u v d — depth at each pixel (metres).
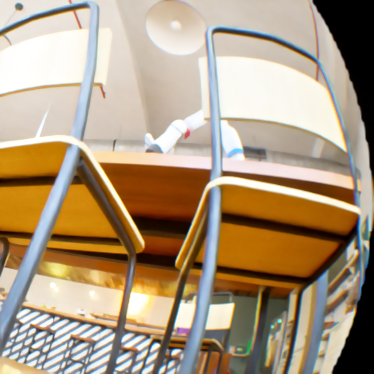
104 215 0.577
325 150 2.241
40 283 9.191
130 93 3.284
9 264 9.499
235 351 4.981
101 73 0.533
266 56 2.166
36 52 0.638
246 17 1.959
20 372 2.389
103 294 8.187
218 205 0.393
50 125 4.700
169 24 1.930
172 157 0.800
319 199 0.304
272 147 3.081
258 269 0.551
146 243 1.225
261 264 0.528
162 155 0.818
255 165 0.662
